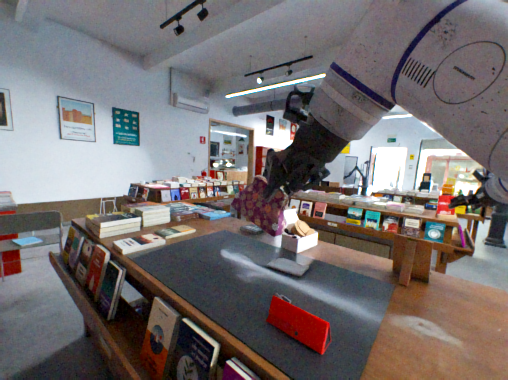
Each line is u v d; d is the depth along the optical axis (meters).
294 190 0.414
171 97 5.483
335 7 3.126
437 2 0.199
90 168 4.440
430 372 0.509
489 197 0.738
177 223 1.596
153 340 0.736
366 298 0.777
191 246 1.174
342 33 3.716
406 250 0.901
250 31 3.780
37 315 1.876
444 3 0.195
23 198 3.786
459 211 3.642
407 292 0.834
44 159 3.921
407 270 0.884
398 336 0.612
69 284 1.138
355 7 3.112
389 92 0.247
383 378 0.488
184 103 5.593
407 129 8.386
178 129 5.787
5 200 2.392
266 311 0.684
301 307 0.711
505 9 0.168
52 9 3.499
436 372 0.510
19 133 3.662
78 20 3.745
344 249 1.242
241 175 11.554
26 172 3.775
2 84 3.466
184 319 0.663
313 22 3.467
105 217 1.336
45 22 3.737
